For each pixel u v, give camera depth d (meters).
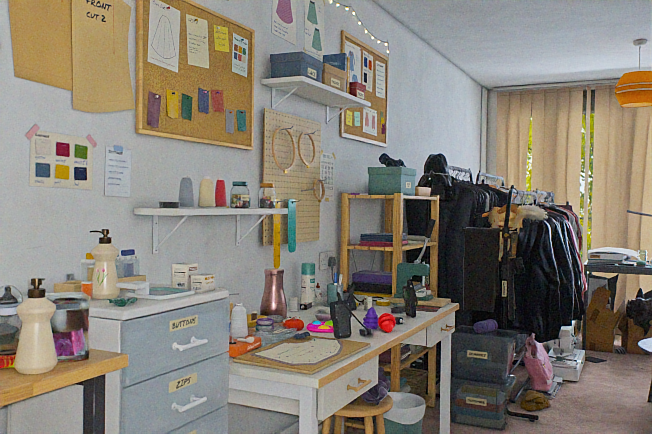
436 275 3.786
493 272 3.655
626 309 5.438
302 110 2.967
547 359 4.334
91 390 1.290
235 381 1.845
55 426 1.511
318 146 3.072
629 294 5.875
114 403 1.426
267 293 2.530
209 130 2.305
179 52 2.146
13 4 1.592
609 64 5.288
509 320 3.819
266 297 2.528
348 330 2.206
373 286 3.335
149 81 2.018
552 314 3.649
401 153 4.226
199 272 2.295
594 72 5.607
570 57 5.053
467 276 3.716
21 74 1.617
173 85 2.122
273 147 2.636
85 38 1.794
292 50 2.869
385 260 3.921
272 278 2.526
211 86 2.310
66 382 1.186
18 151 1.616
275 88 2.708
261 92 2.642
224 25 2.373
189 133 2.203
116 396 1.423
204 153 2.304
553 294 3.631
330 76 2.836
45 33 1.678
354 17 3.479
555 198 6.141
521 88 6.233
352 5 3.451
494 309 3.860
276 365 1.788
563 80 5.976
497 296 3.827
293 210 2.809
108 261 1.590
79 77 1.778
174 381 1.565
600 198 5.947
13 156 1.603
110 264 1.593
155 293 1.674
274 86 2.683
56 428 1.509
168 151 2.128
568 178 6.077
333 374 1.771
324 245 3.212
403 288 2.652
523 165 6.252
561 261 3.744
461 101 5.615
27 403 1.553
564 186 6.075
